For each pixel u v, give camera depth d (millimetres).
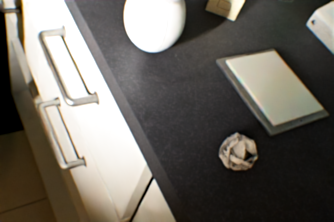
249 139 384
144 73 428
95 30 450
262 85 453
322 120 460
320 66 529
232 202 355
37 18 675
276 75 472
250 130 418
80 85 537
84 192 659
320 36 570
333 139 444
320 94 490
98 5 481
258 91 444
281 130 422
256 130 420
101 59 436
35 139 1263
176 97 418
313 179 398
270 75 469
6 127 1371
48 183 1181
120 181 479
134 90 408
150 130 381
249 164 373
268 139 416
